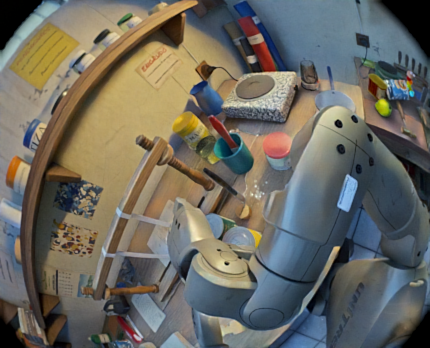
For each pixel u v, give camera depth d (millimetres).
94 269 516
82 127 368
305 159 81
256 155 468
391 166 67
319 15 300
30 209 188
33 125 174
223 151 464
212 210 441
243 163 421
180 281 441
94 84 289
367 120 332
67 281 397
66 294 383
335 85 381
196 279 100
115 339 468
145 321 435
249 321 83
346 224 70
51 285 320
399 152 310
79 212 433
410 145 208
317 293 393
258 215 398
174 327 372
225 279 94
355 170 68
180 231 172
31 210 191
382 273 85
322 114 83
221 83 747
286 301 75
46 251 323
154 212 558
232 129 550
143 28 242
